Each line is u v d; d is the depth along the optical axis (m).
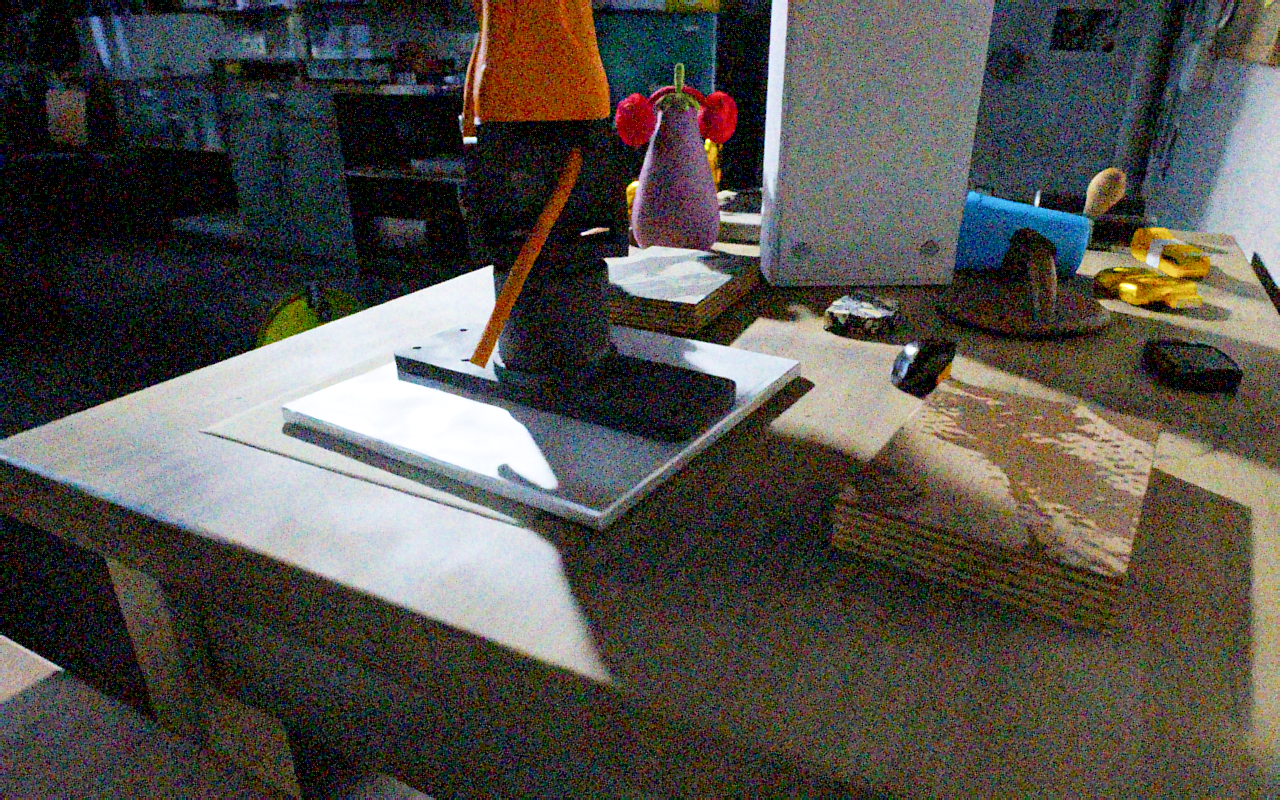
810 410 0.454
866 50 0.611
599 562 0.322
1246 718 0.246
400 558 0.326
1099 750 0.235
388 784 1.279
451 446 0.395
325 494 0.373
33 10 5.488
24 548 1.893
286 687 0.442
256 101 3.980
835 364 0.519
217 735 0.484
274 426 0.440
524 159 0.410
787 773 0.236
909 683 0.260
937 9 0.601
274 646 0.432
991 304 0.581
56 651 1.568
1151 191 2.433
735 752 0.243
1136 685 0.259
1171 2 2.632
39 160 4.554
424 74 3.557
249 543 0.336
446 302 0.652
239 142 4.133
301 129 3.908
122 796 0.344
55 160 4.618
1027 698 0.254
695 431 0.407
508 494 0.364
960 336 0.567
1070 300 0.586
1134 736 0.240
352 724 0.423
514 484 0.361
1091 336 0.565
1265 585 0.306
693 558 0.324
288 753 0.537
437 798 0.410
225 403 0.469
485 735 0.371
